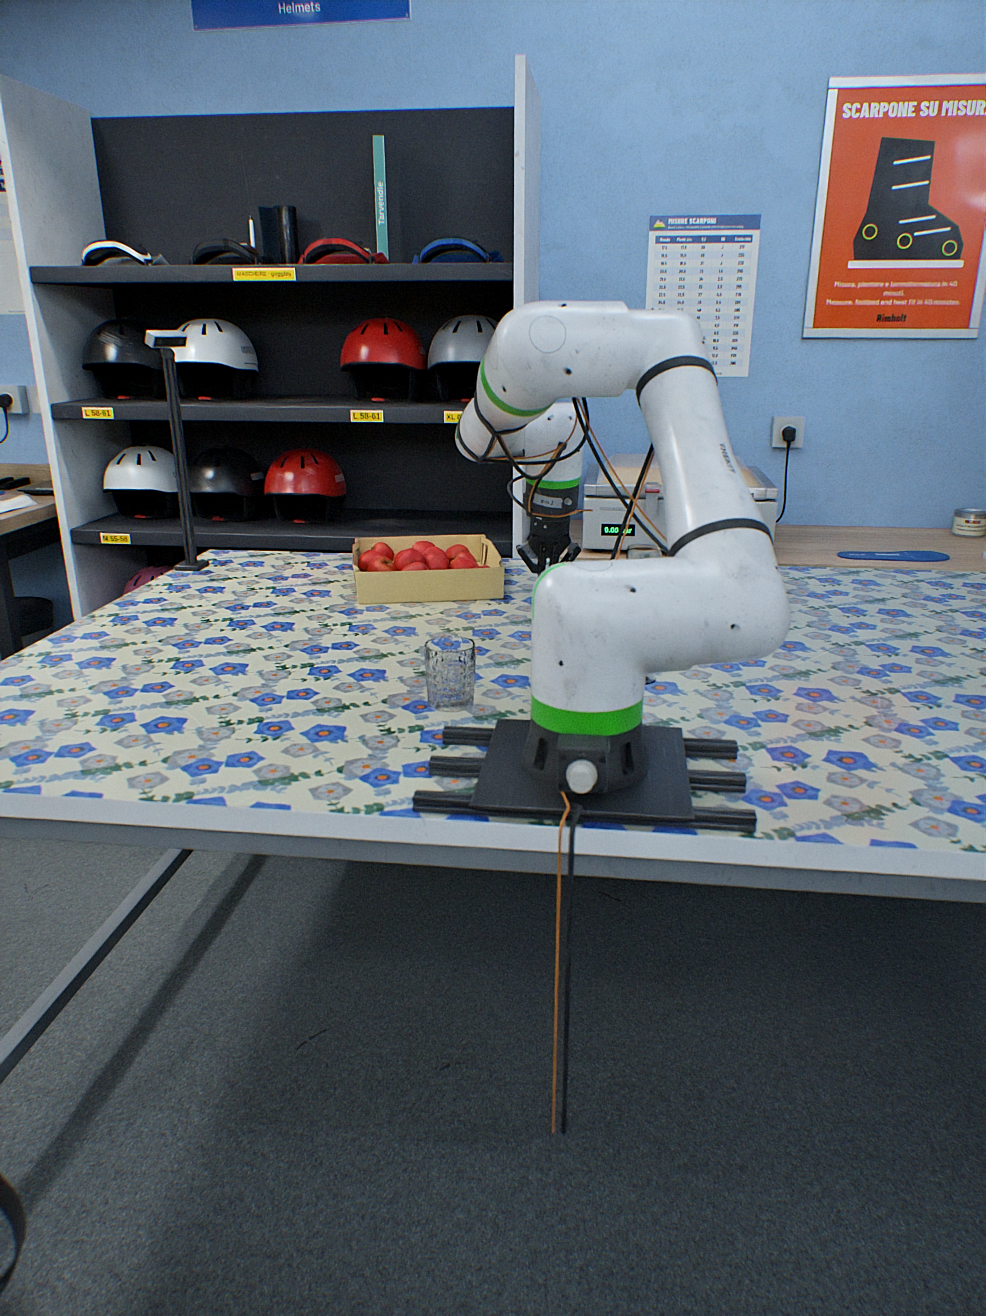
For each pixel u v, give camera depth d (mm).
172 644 1684
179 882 2476
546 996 2055
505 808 1063
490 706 1410
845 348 2632
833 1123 1728
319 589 2036
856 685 1493
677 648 1070
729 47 2429
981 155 2435
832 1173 1626
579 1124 1726
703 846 1057
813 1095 1791
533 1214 1551
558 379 1242
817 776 1191
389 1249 1492
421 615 1853
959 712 1389
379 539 2213
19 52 2637
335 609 1892
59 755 1249
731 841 1051
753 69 2439
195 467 2650
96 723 1350
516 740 1231
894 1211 1556
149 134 2658
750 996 2055
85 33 2601
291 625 1791
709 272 2607
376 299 2731
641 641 1056
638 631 1050
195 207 2707
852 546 2526
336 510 2756
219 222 2713
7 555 2645
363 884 2467
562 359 1224
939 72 2392
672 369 1230
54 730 1326
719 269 2601
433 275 2301
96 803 1139
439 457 2861
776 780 1181
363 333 2489
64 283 2567
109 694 1456
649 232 2592
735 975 2121
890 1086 1812
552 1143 1685
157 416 2501
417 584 1925
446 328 2459
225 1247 1495
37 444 3013
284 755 1249
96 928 2287
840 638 1717
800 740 1295
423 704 1418
